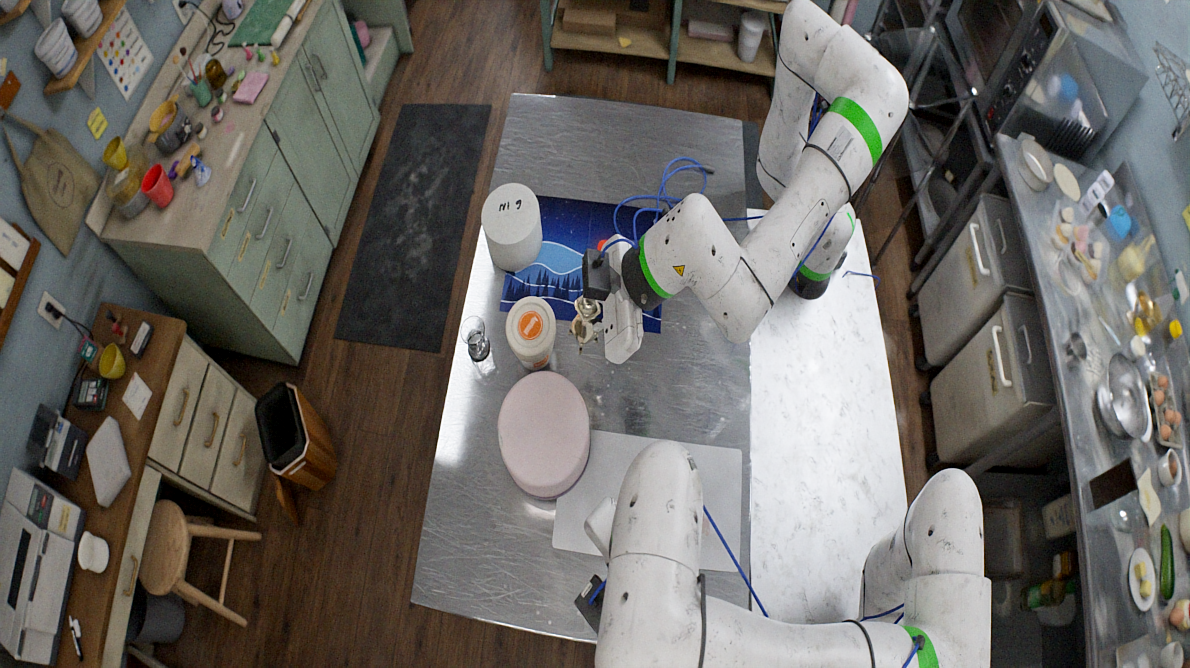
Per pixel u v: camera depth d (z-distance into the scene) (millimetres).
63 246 1313
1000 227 1558
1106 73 1252
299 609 1825
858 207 1778
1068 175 1447
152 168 1466
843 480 1178
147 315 1482
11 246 1072
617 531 551
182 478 1509
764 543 1133
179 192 1533
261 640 1768
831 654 477
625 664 461
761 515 1158
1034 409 1380
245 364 2245
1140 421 1008
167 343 1437
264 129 1724
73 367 1403
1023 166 1426
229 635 1766
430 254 2437
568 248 1349
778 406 1258
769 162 1219
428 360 2234
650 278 886
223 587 1695
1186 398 1037
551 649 1784
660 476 552
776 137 1147
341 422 2131
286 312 1993
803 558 1114
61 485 1236
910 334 2214
